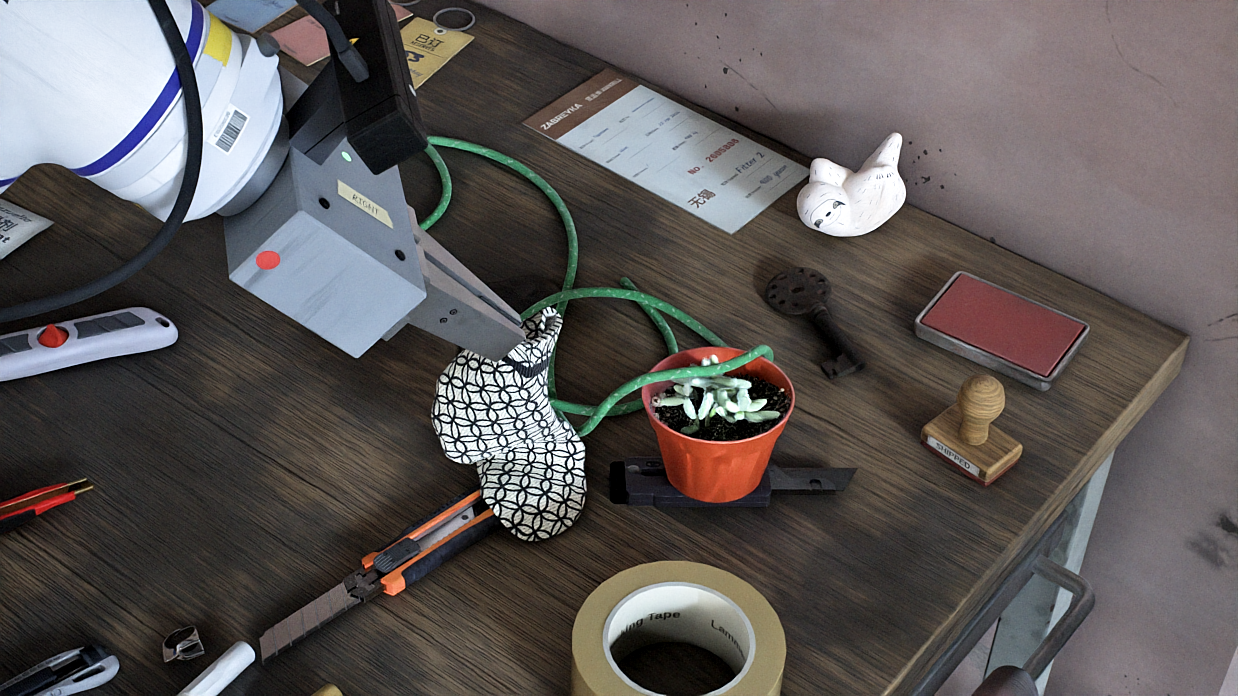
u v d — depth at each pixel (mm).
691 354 1156
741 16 1404
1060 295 1320
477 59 1511
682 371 1118
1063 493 1192
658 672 1064
